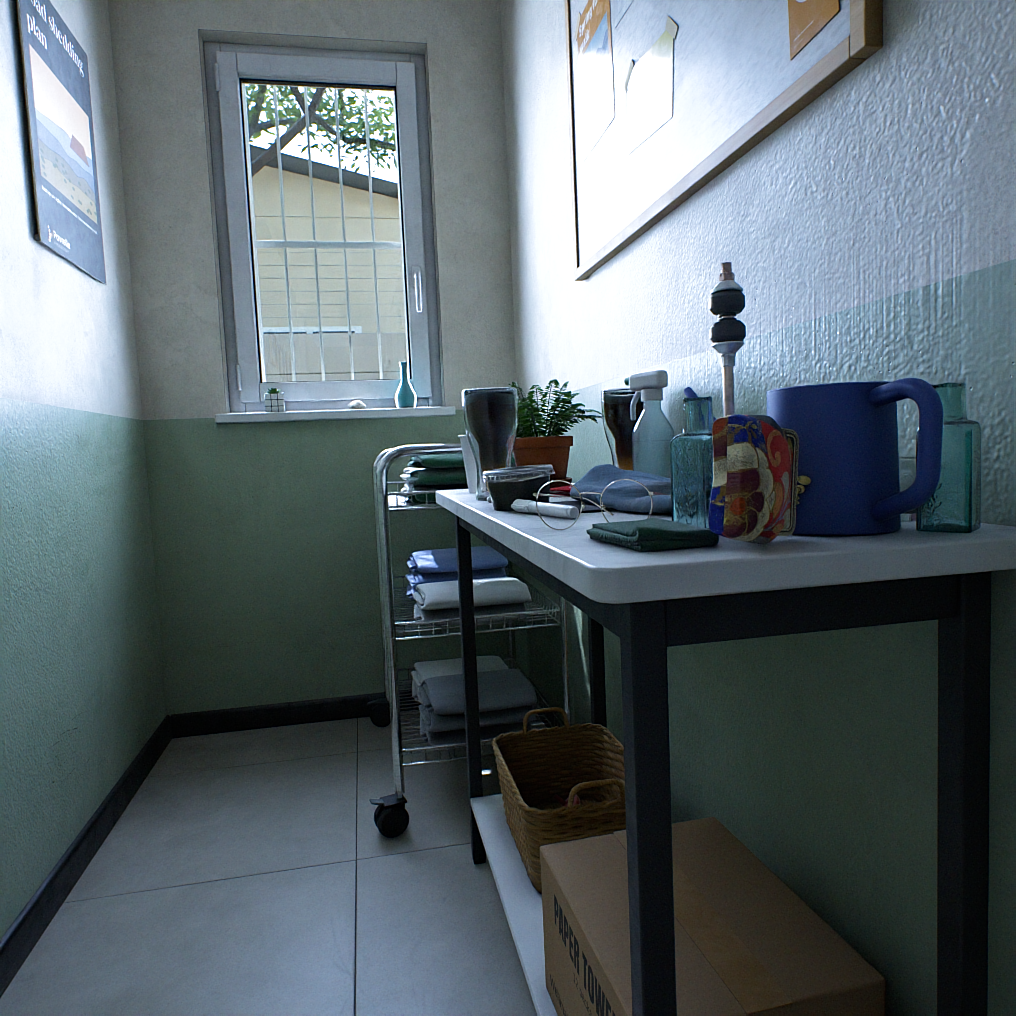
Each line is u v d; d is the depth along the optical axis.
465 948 1.314
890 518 0.601
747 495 0.542
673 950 0.563
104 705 1.834
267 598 2.414
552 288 2.007
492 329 2.497
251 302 2.382
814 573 0.523
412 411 2.424
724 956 0.763
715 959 0.759
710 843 0.978
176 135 2.266
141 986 1.254
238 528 2.381
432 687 1.911
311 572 2.436
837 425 0.591
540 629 2.387
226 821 1.815
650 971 0.560
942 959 0.636
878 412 0.591
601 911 0.846
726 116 1.022
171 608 2.358
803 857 0.968
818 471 0.599
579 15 1.604
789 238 0.918
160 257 2.281
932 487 0.546
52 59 1.709
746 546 0.566
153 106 2.248
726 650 1.144
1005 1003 0.662
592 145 1.571
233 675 2.410
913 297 0.721
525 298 2.324
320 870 1.582
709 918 0.824
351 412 2.386
